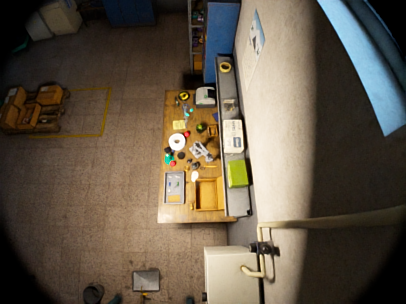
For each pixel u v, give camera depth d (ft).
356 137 1.356
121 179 9.006
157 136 9.893
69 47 12.361
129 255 7.783
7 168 8.979
